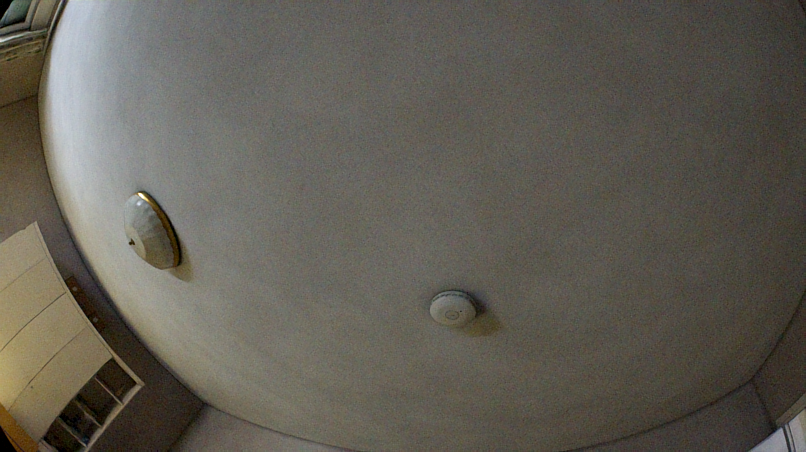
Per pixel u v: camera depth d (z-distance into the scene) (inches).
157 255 29.58
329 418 49.01
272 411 58.83
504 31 14.37
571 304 22.77
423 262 23.77
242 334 38.19
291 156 21.69
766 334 17.83
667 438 29.03
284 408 53.63
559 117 16.28
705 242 16.80
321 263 26.33
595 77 14.31
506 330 25.66
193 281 34.91
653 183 16.36
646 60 12.46
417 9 14.67
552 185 18.53
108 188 32.17
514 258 21.83
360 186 21.70
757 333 18.41
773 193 11.79
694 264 17.98
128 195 30.72
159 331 56.24
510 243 21.31
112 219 36.26
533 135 17.28
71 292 47.38
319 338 32.70
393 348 30.34
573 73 14.62
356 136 19.88
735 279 16.99
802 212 9.91
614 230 18.83
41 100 31.66
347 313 28.98
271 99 19.64
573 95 15.33
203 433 74.47
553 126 16.66
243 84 19.37
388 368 32.74
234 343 41.06
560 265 21.24
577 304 22.64
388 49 16.44
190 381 77.15
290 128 20.55
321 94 18.81
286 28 16.56
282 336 34.84
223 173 24.04
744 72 8.76
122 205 32.61
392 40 16.08
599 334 23.81
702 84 11.45
